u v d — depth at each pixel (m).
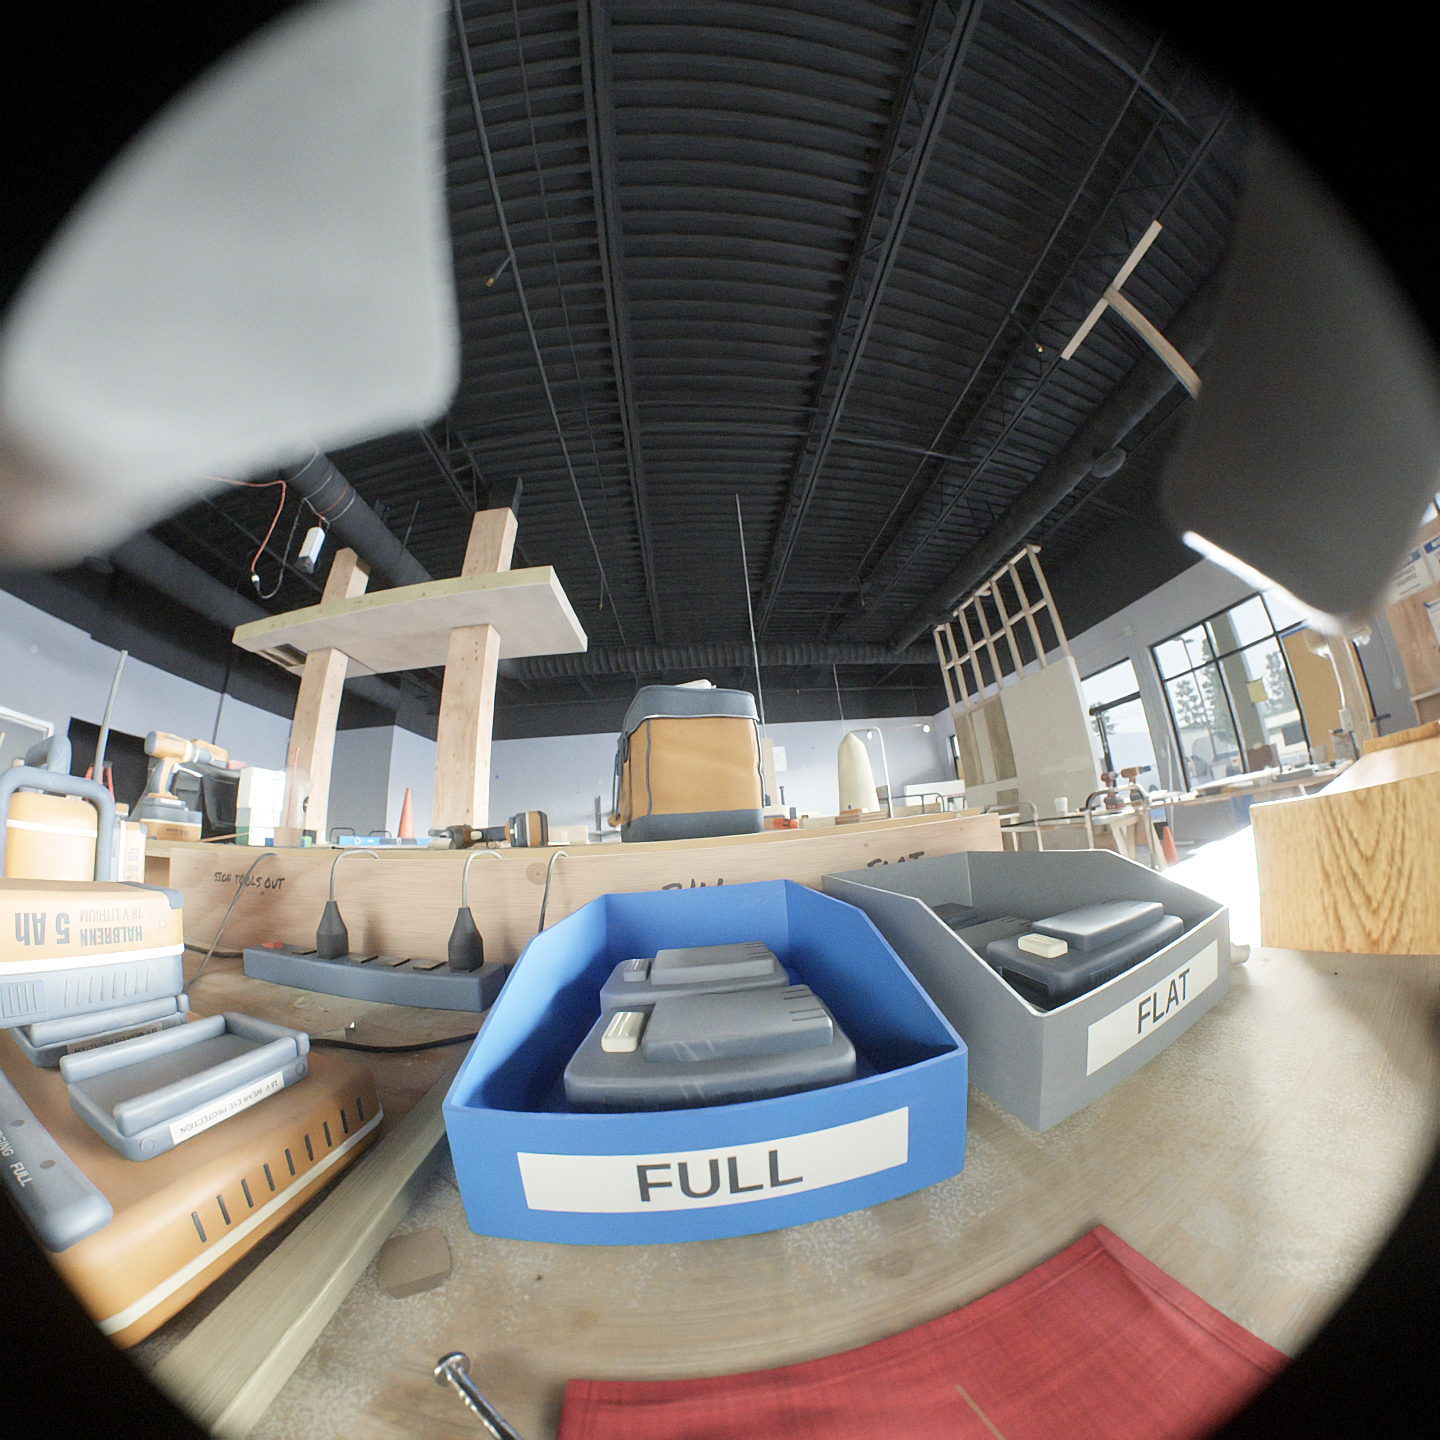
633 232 1.600
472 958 0.321
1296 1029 0.071
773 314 2.228
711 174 1.288
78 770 2.088
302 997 0.254
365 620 2.558
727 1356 0.053
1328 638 0.696
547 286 1.835
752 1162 0.104
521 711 8.632
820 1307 0.066
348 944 0.325
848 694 9.395
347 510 2.433
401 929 0.375
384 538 2.928
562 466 3.436
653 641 7.334
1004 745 4.825
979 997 0.164
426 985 0.296
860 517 4.485
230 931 0.336
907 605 6.581
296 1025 0.208
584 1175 0.098
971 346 2.296
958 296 1.918
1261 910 0.181
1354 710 0.598
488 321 1.956
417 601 2.496
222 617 2.883
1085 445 2.306
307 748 2.579
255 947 0.284
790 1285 0.075
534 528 4.208
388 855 0.516
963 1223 0.084
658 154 1.150
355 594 3.051
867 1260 0.080
